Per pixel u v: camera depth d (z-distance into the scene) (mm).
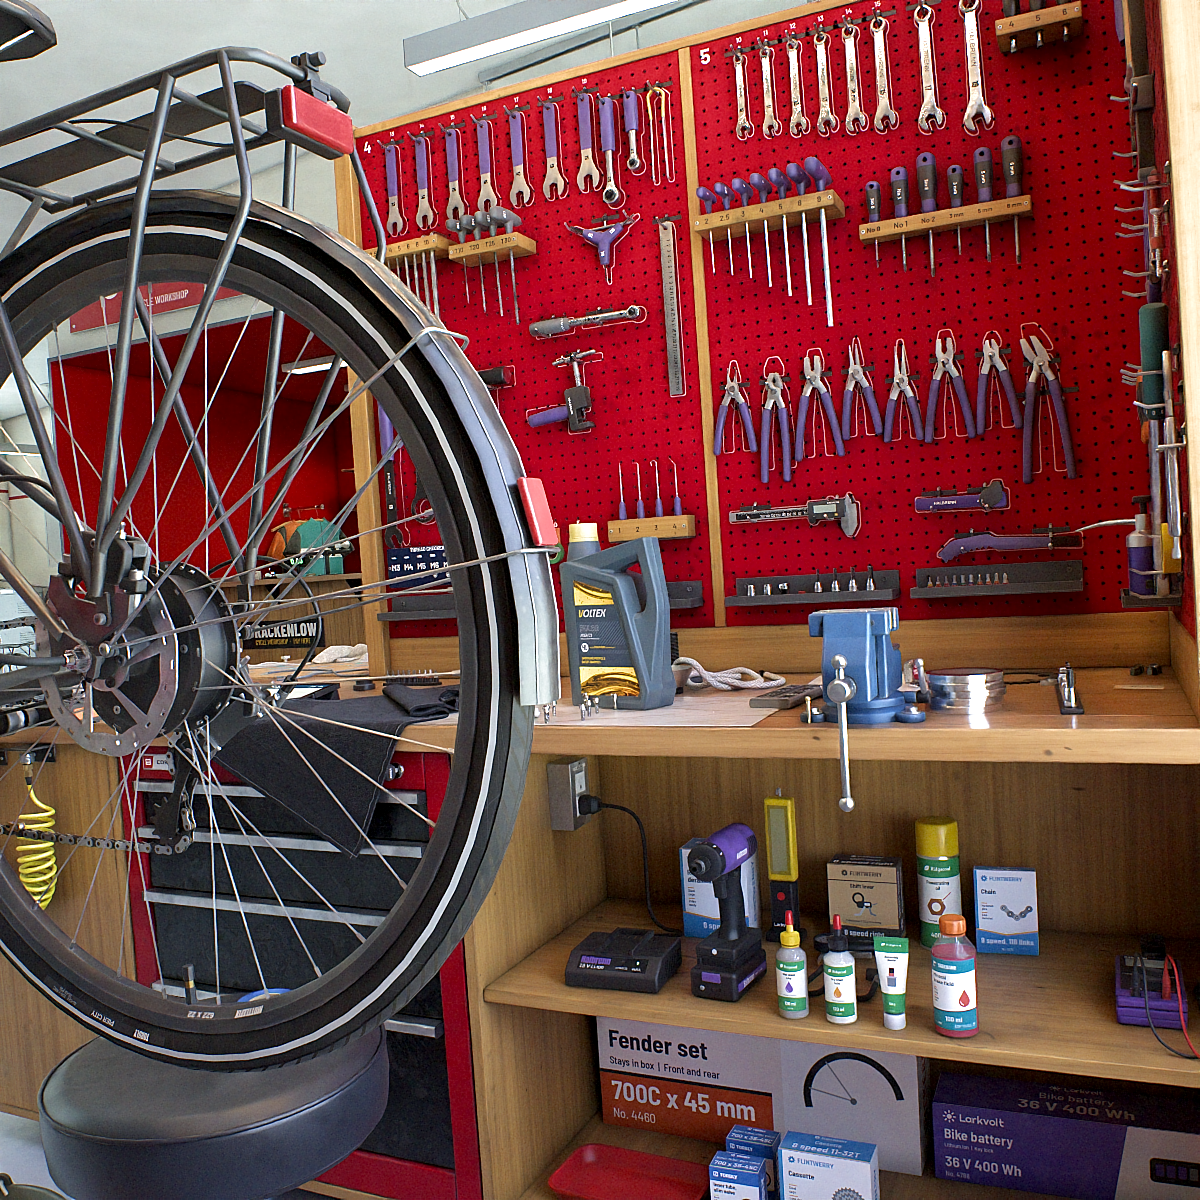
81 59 4366
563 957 1772
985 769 1772
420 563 2327
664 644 1644
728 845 1570
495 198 2203
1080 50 1748
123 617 810
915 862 1828
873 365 1920
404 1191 1736
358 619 6314
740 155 1998
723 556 2058
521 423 2223
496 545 738
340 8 4290
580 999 1596
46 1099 1095
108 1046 1194
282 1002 847
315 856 1780
